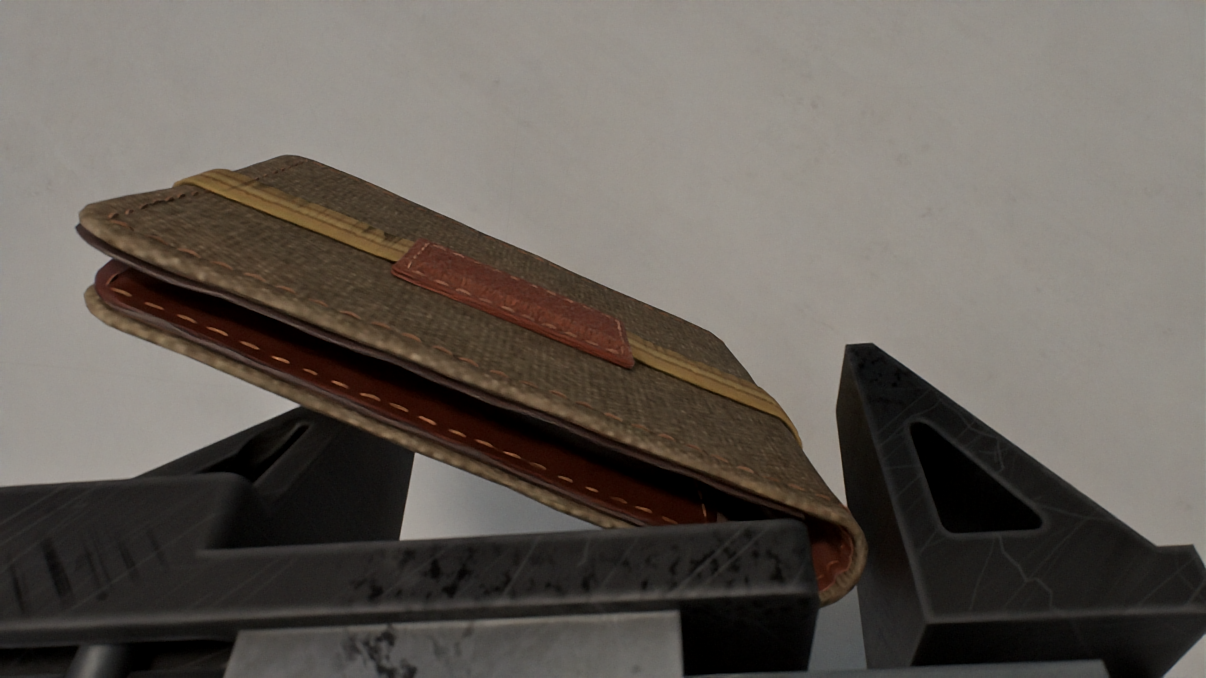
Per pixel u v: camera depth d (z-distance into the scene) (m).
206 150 0.304
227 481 0.082
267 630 0.073
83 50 0.324
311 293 0.104
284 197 0.138
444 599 0.071
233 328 0.104
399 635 0.071
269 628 0.073
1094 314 0.238
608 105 0.279
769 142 0.266
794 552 0.070
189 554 0.077
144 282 0.103
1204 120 0.244
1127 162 0.245
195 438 0.281
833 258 0.255
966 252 0.248
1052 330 0.239
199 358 0.099
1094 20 0.256
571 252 0.270
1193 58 0.248
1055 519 0.097
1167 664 0.098
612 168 0.274
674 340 0.169
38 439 0.291
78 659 0.075
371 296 0.113
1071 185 0.247
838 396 0.130
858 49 0.267
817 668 0.231
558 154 0.279
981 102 0.257
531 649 0.069
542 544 0.073
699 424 0.122
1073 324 0.238
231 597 0.073
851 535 0.114
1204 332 0.232
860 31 0.269
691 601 0.069
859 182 0.258
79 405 0.291
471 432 0.109
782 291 0.255
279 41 0.309
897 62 0.264
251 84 0.307
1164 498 0.225
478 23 0.295
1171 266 0.237
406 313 0.112
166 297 0.103
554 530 0.253
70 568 0.077
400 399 0.108
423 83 0.294
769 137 0.267
